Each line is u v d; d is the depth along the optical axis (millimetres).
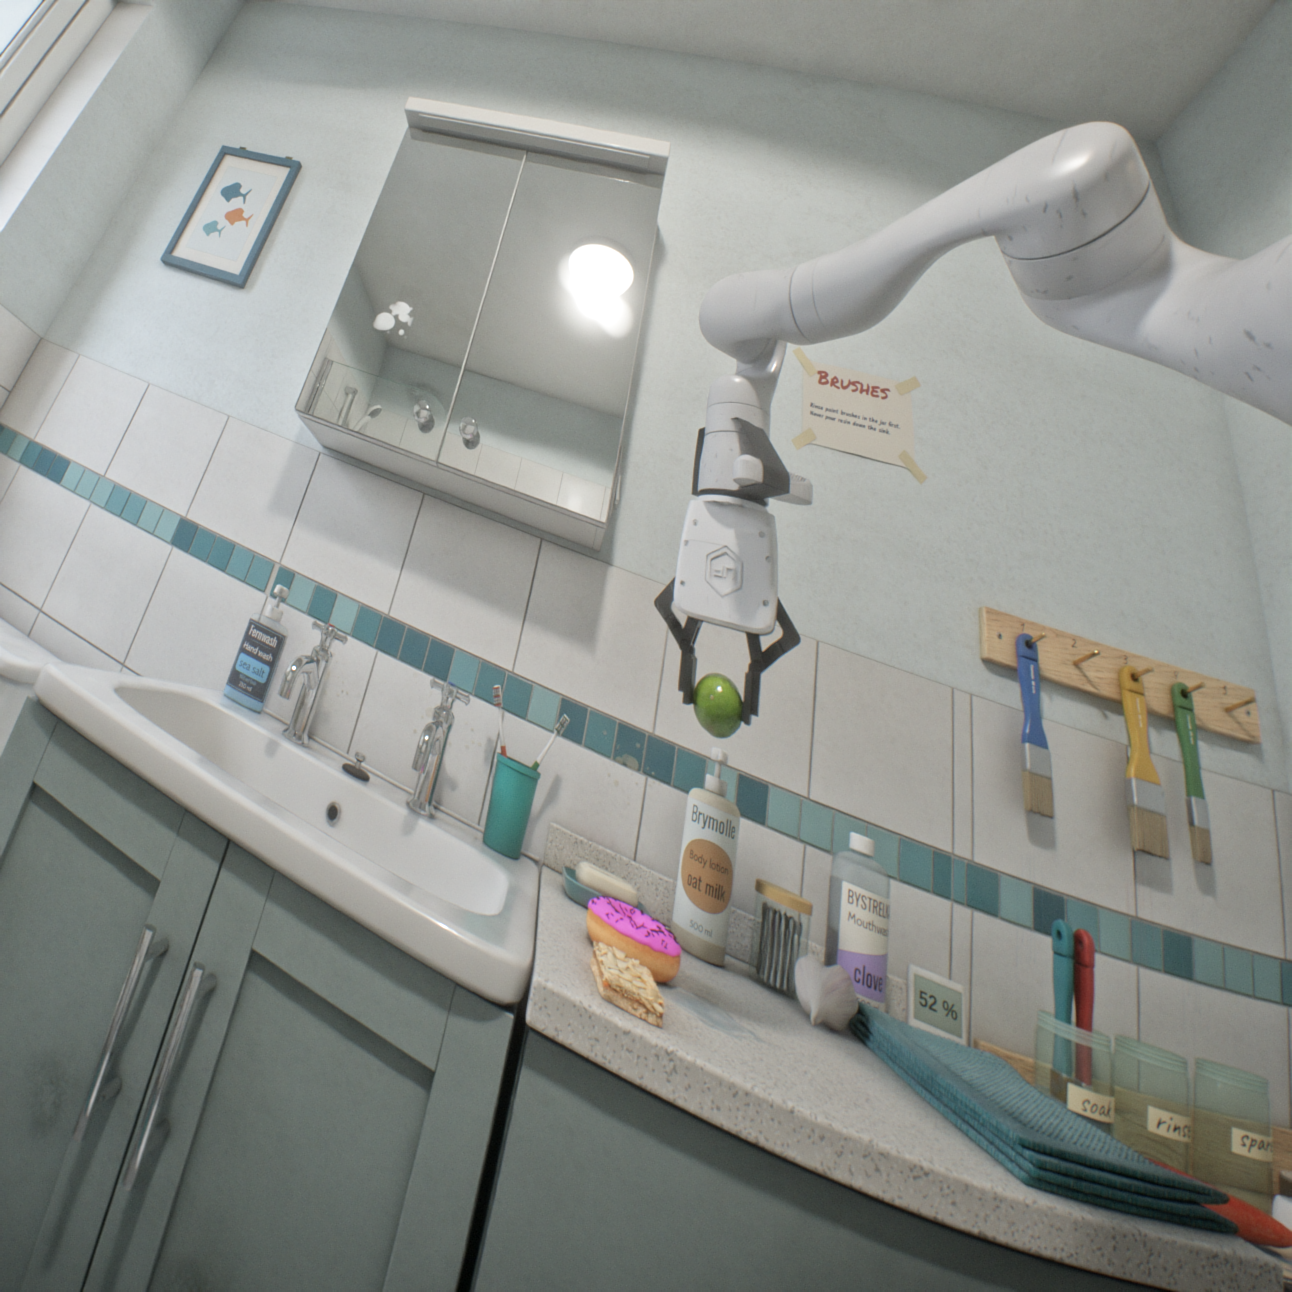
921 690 861
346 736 963
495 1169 434
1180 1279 291
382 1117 435
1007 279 1126
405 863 757
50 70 1478
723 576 565
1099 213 333
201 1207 421
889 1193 355
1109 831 741
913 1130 404
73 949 511
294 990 479
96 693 611
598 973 479
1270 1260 280
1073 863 736
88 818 552
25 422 1336
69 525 1204
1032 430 999
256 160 1578
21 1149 448
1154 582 864
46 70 1468
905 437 1031
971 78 1284
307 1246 405
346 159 1543
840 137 1335
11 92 1399
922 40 1270
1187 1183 337
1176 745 770
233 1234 412
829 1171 367
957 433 1020
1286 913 646
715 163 1357
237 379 1305
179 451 1240
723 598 558
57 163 1405
